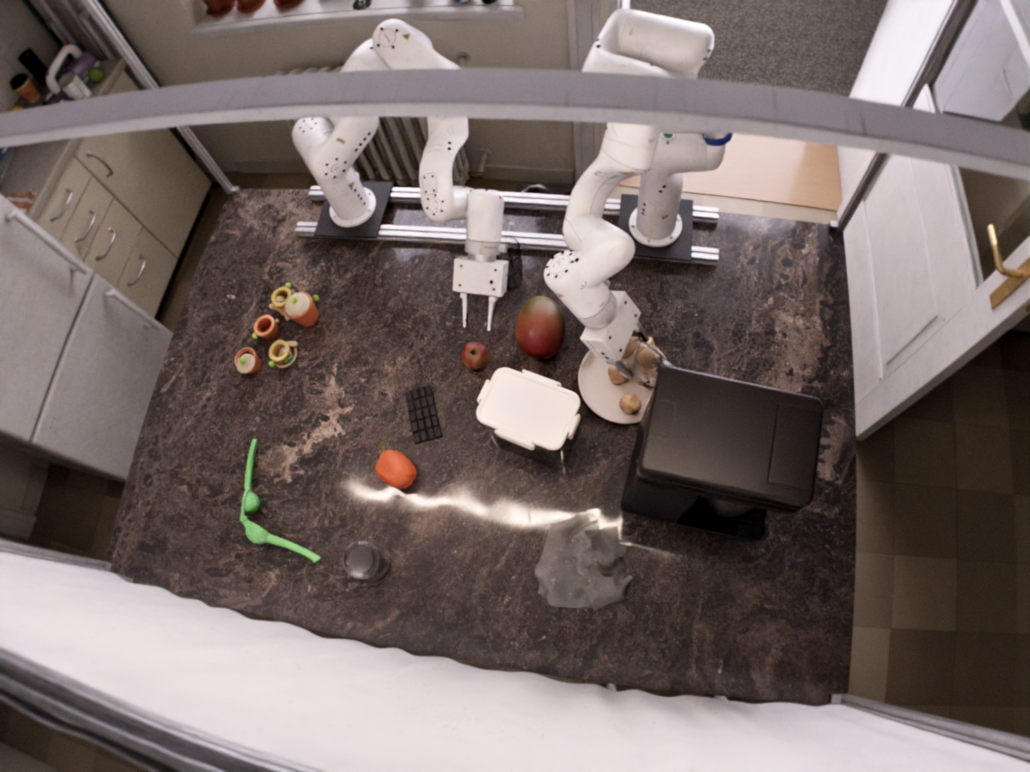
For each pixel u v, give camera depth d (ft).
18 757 6.023
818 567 3.872
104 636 2.002
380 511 4.311
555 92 1.299
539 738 1.975
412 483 4.363
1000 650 5.674
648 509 3.884
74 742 6.221
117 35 3.715
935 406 6.771
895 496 6.458
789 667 3.664
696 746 2.078
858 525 6.397
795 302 4.578
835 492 4.038
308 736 1.468
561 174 8.205
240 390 4.774
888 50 6.224
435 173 3.955
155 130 7.301
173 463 4.602
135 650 1.839
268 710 1.571
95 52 6.687
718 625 3.815
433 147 3.986
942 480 6.451
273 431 4.615
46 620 1.846
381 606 4.068
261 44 6.638
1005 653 5.652
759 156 8.280
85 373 5.934
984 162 1.163
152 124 1.472
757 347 4.478
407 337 4.789
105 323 6.155
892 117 1.202
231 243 5.334
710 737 2.355
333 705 1.870
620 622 3.889
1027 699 5.429
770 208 7.967
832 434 4.185
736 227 4.866
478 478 4.331
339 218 5.100
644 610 3.901
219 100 1.423
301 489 4.425
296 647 3.017
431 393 4.574
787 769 1.730
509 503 4.246
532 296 4.810
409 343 4.768
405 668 3.029
